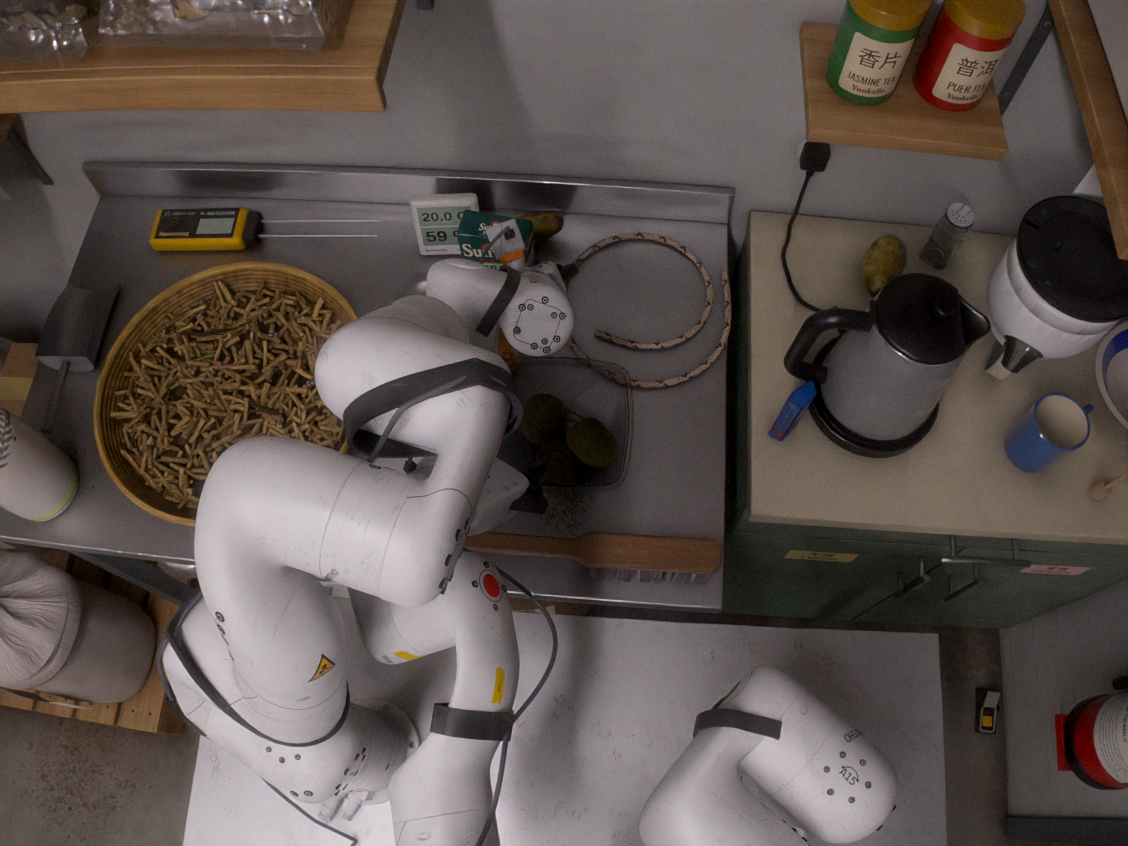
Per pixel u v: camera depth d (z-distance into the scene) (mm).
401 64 1061
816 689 1025
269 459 551
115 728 1811
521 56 1036
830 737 711
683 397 1174
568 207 1283
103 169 1265
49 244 1509
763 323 1195
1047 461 1054
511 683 690
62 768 1774
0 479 981
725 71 1029
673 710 1018
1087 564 1292
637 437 1151
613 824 968
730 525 1283
